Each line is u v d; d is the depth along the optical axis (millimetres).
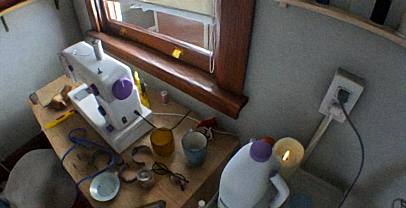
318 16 388
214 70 734
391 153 413
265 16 471
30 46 1064
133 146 720
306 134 581
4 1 710
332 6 340
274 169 406
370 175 488
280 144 547
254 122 703
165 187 606
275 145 527
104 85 535
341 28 368
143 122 725
